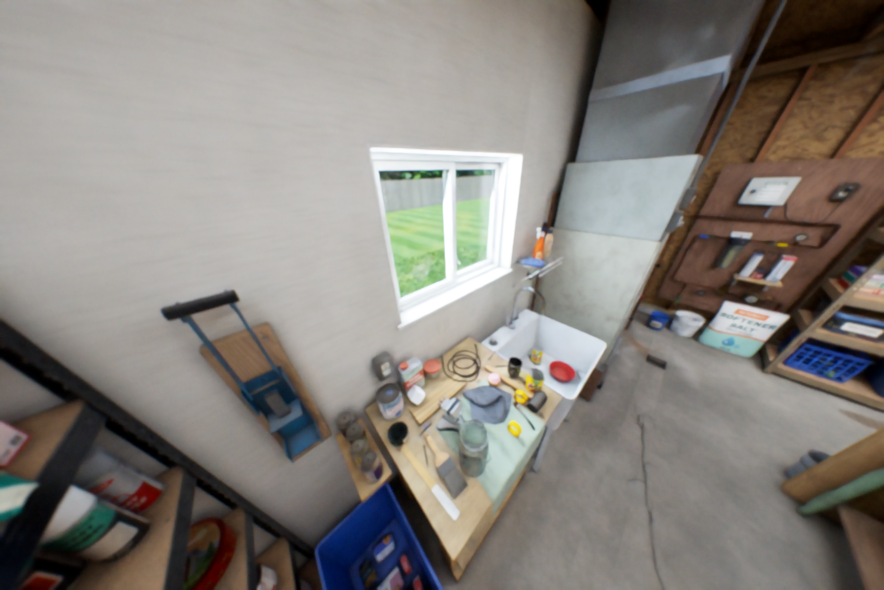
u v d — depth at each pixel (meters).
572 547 1.183
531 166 1.239
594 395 1.976
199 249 0.482
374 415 0.971
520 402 0.993
